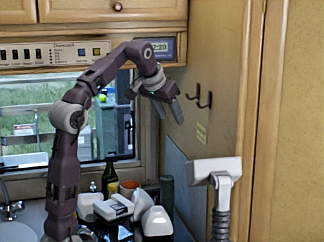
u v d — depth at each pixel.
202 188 1.479
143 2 1.429
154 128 1.972
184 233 1.657
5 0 1.318
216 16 1.266
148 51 1.155
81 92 1.084
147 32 1.468
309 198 1.137
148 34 1.486
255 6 1.077
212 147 1.377
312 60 1.046
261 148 1.165
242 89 1.142
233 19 1.162
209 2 1.307
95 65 1.134
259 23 1.083
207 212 1.467
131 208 1.512
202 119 1.441
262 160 1.172
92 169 1.928
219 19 1.248
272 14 1.061
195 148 1.530
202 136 1.446
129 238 1.618
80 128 1.078
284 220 1.192
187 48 1.525
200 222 1.526
